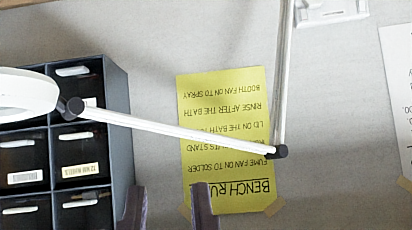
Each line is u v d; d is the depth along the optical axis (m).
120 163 0.713
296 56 0.806
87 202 0.637
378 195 0.760
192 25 0.835
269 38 0.816
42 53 0.860
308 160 0.780
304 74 0.800
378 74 0.786
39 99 0.426
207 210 0.221
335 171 0.773
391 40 0.790
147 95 0.827
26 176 0.678
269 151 0.649
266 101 0.799
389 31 0.792
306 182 0.775
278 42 0.734
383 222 0.753
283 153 0.656
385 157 0.767
